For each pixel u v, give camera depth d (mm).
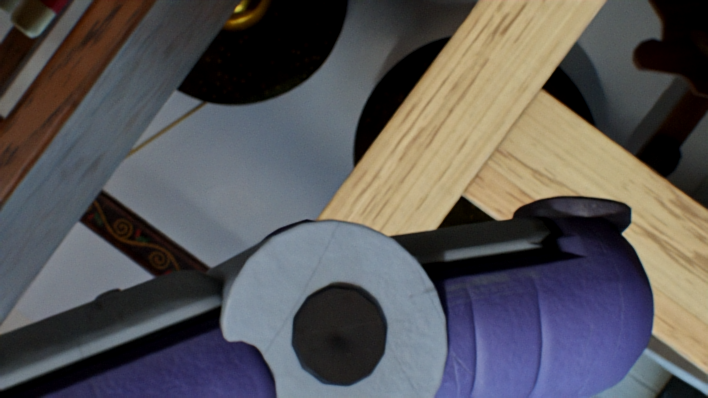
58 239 820
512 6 490
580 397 127
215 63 2764
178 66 791
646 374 2789
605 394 2789
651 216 500
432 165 490
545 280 122
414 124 490
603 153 499
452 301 118
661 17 2452
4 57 2798
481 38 490
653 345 2522
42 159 624
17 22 877
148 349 108
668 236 500
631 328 124
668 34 2444
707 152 3166
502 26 490
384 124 2771
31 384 105
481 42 490
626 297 124
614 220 129
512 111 490
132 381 107
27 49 2798
